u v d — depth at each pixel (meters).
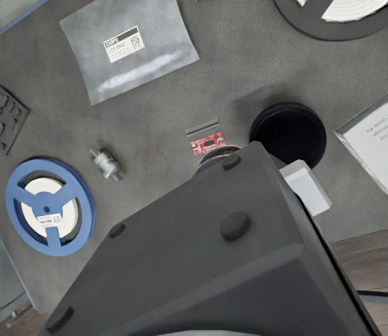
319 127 0.310
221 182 0.078
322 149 0.313
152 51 0.389
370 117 0.306
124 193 0.465
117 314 0.052
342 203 0.379
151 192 0.451
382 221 0.371
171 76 0.405
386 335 1.360
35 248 0.524
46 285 0.553
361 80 0.345
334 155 0.370
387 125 0.303
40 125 0.480
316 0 0.327
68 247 0.503
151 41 0.386
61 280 0.540
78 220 0.500
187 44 0.380
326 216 0.388
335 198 0.380
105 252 0.087
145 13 0.379
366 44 0.336
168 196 0.098
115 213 0.477
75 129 0.464
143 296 0.052
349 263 1.336
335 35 0.329
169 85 0.408
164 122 0.421
